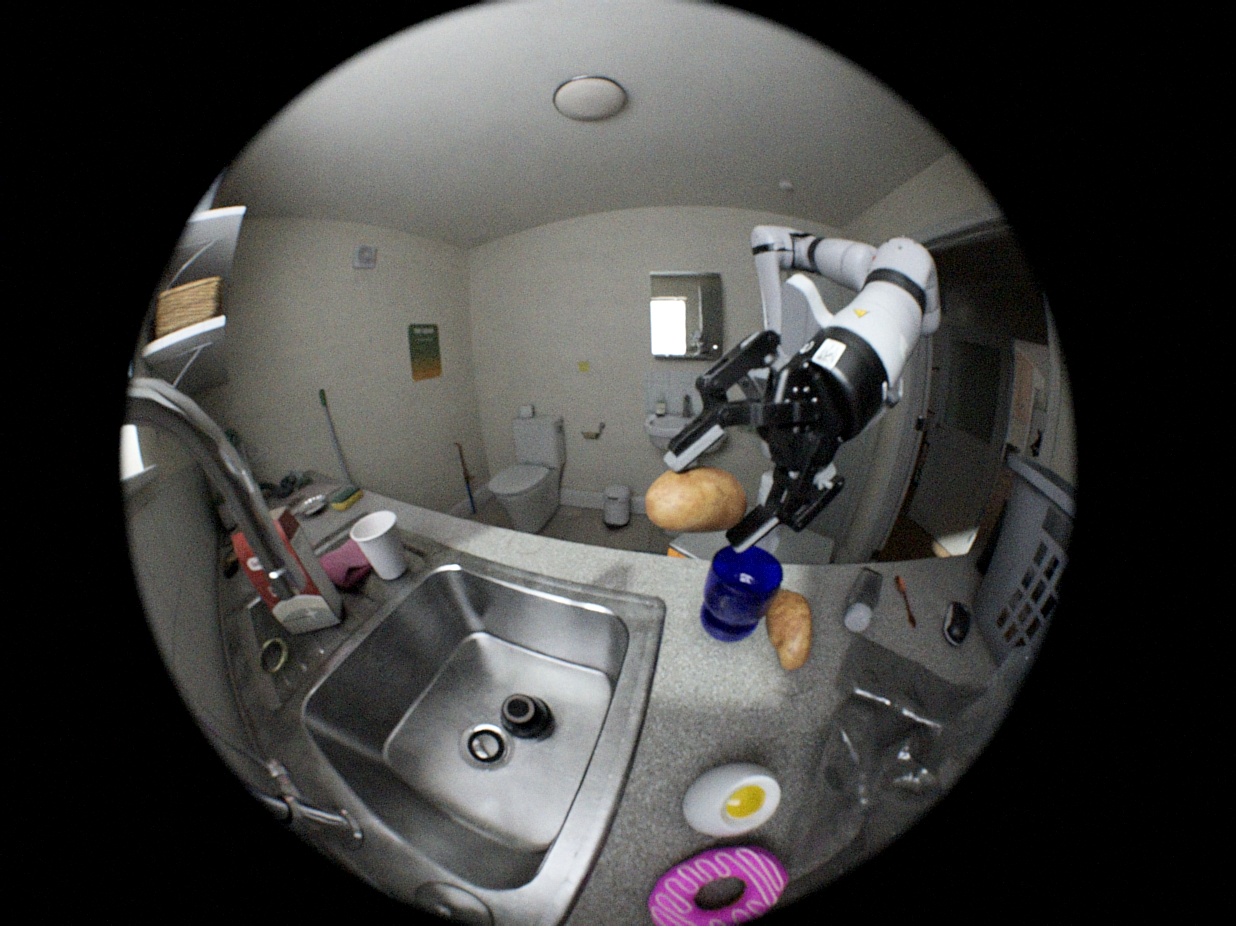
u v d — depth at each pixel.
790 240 0.284
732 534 0.185
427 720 0.254
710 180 0.888
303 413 0.841
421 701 0.285
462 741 0.236
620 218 1.395
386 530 0.336
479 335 2.040
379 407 1.343
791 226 1.057
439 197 0.872
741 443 1.781
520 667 0.386
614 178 0.976
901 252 0.083
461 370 2.027
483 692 0.330
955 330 0.696
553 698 0.334
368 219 0.768
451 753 0.212
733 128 0.423
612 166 0.858
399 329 1.365
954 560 0.209
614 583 0.374
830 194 0.607
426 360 1.653
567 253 1.598
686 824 0.076
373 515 0.376
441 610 0.390
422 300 1.477
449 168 0.649
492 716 0.290
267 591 0.158
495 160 0.693
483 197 1.012
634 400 1.901
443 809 0.115
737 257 1.301
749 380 0.248
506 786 0.180
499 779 0.189
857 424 0.123
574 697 0.337
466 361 2.065
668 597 0.342
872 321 0.106
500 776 0.194
